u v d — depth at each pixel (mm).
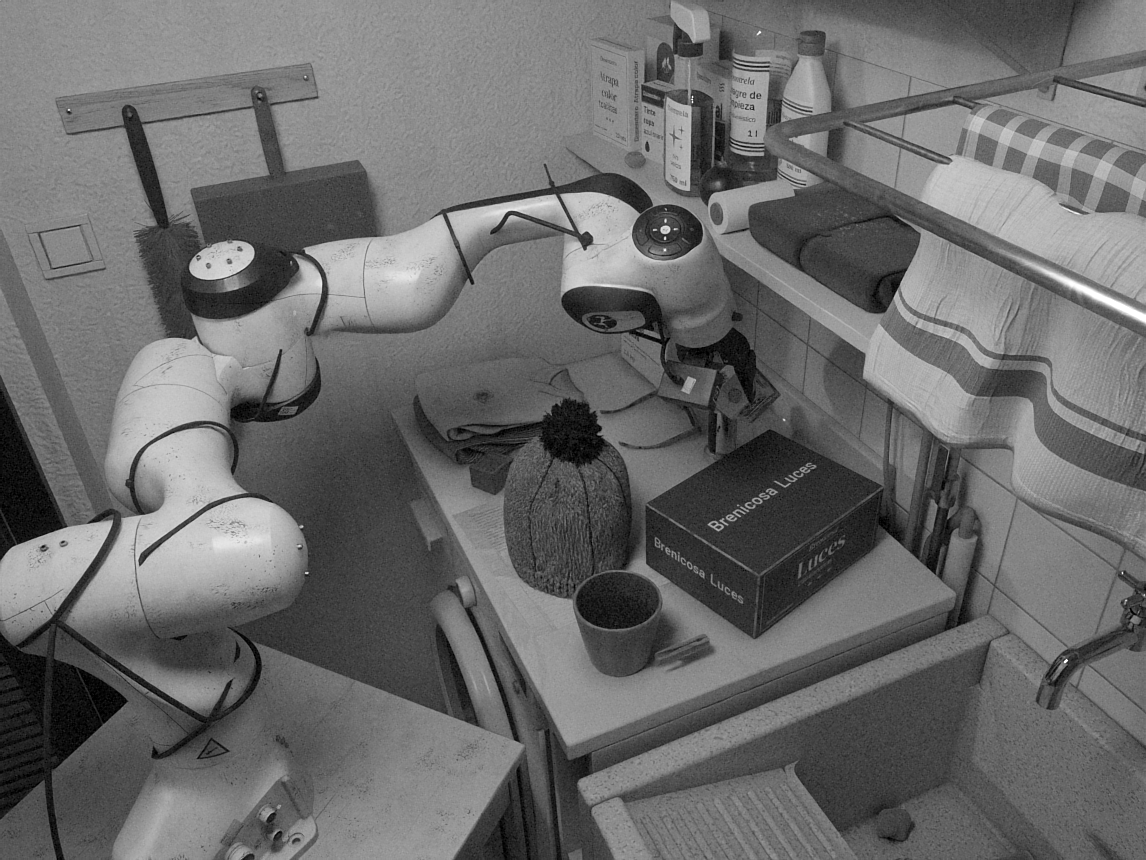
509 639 1280
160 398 940
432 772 1070
